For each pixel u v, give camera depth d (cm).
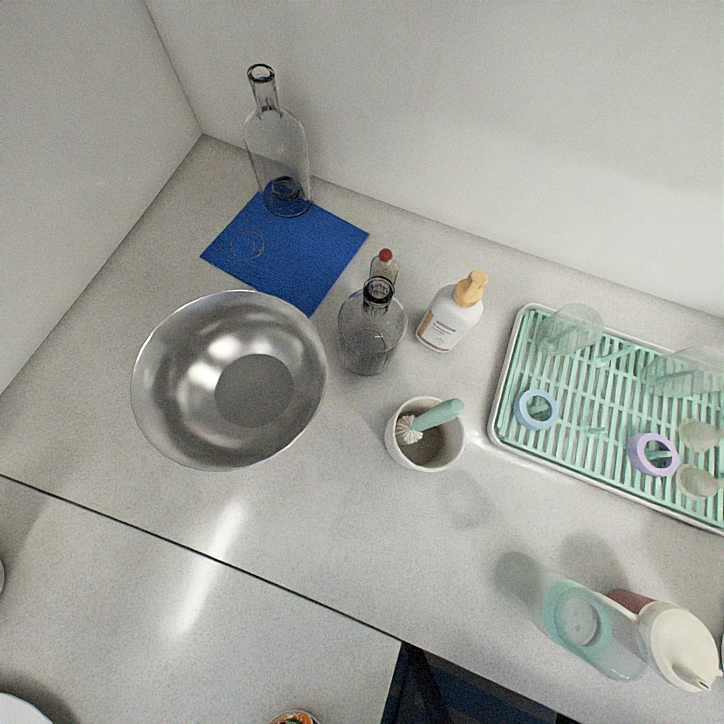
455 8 37.6
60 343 53.3
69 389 51.3
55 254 50.0
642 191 47.6
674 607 40.8
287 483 49.2
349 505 48.9
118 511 46.9
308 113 55.0
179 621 43.7
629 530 50.7
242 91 56.1
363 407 53.4
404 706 98.0
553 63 38.7
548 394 52.3
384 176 60.5
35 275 48.6
